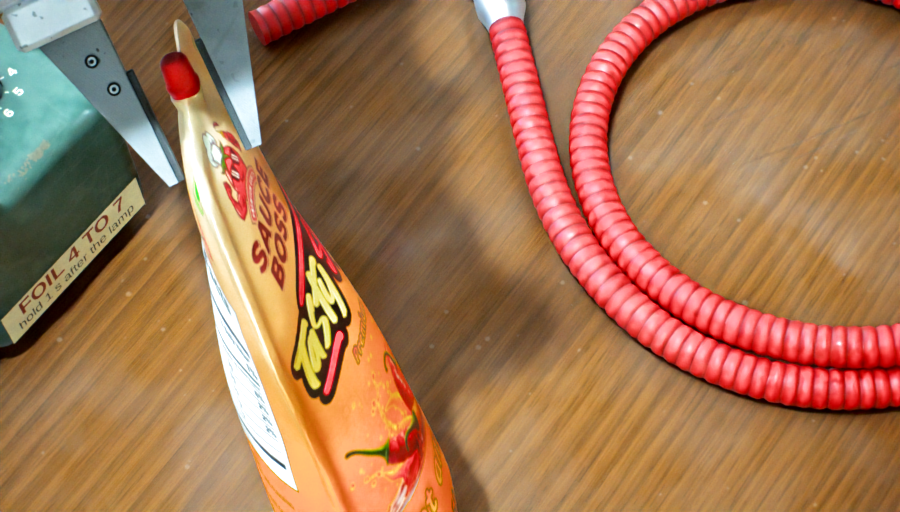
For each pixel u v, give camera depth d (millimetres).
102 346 691
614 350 681
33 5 424
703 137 732
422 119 743
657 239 707
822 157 724
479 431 665
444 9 774
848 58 751
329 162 733
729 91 744
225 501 654
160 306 700
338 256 709
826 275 695
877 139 728
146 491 657
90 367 687
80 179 659
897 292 689
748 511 643
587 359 679
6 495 659
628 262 683
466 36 766
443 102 747
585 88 728
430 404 672
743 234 706
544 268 702
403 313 693
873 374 652
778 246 703
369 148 736
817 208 711
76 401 679
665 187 720
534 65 737
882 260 697
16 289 659
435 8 775
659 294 675
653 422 664
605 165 708
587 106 721
